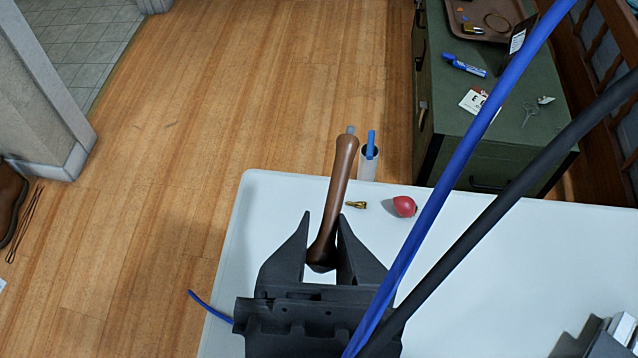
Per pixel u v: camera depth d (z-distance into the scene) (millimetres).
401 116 1479
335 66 1628
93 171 1387
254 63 1652
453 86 1088
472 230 88
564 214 440
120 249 1221
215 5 1896
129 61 1703
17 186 1278
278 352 182
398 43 1699
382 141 1420
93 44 1795
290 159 1390
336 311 180
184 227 1261
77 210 1300
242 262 425
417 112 1332
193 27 1807
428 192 464
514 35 985
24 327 1065
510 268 409
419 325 383
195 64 1665
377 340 98
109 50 1758
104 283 1157
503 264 412
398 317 96
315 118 1484
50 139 1212
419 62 1311
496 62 1142
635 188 925
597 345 313
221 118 1498
